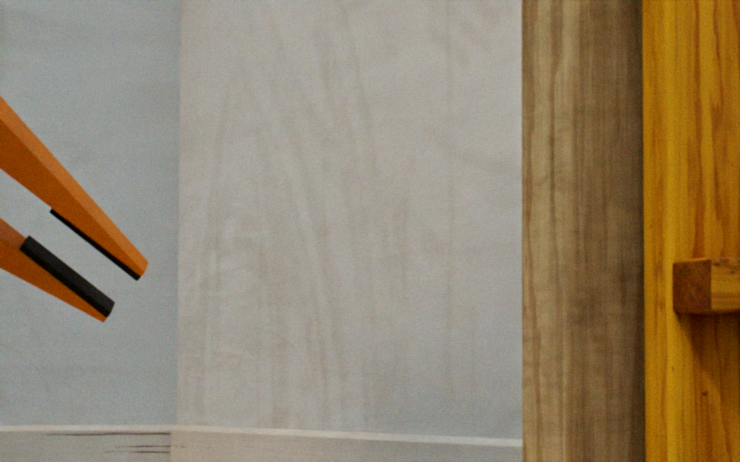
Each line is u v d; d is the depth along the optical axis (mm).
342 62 781
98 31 904
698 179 407
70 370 888
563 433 408
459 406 696
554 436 411
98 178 899
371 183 757
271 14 838
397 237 738
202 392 885
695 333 404
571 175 411
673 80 406
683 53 407
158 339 907
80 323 891
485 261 684
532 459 418
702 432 403
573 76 413
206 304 885
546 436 414
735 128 412
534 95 422
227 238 868
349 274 769
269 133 835
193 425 889
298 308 806
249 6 857
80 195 618
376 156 754
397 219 738
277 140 828
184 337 904
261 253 838
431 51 721
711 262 392
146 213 908
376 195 753
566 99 413
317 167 796
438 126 715
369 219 757
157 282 908
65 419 886
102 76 903
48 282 614
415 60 731
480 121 690
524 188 424
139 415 901
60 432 878
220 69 881
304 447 783
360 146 765
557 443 410
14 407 876
